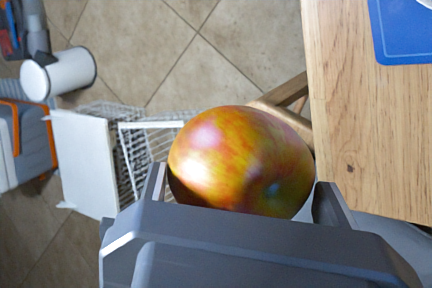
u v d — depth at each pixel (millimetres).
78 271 2399
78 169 1779
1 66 2514
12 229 2880
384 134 479
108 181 1653
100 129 1619
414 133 459
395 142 473
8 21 2289
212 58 1476
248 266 169
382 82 470
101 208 1723
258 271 167
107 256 196
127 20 1721
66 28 2008
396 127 470
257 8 1322
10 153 2090
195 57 1526
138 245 188
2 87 2550
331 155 526
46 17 2101
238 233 182
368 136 492
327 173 535
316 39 509
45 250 2619
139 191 1761
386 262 163
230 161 227
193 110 1539
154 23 1625
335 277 162
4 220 2938
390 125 473
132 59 1748
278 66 1315
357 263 164
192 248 180
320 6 498
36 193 2545
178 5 1529
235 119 241
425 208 467
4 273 3133
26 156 2150
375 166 493
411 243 696
